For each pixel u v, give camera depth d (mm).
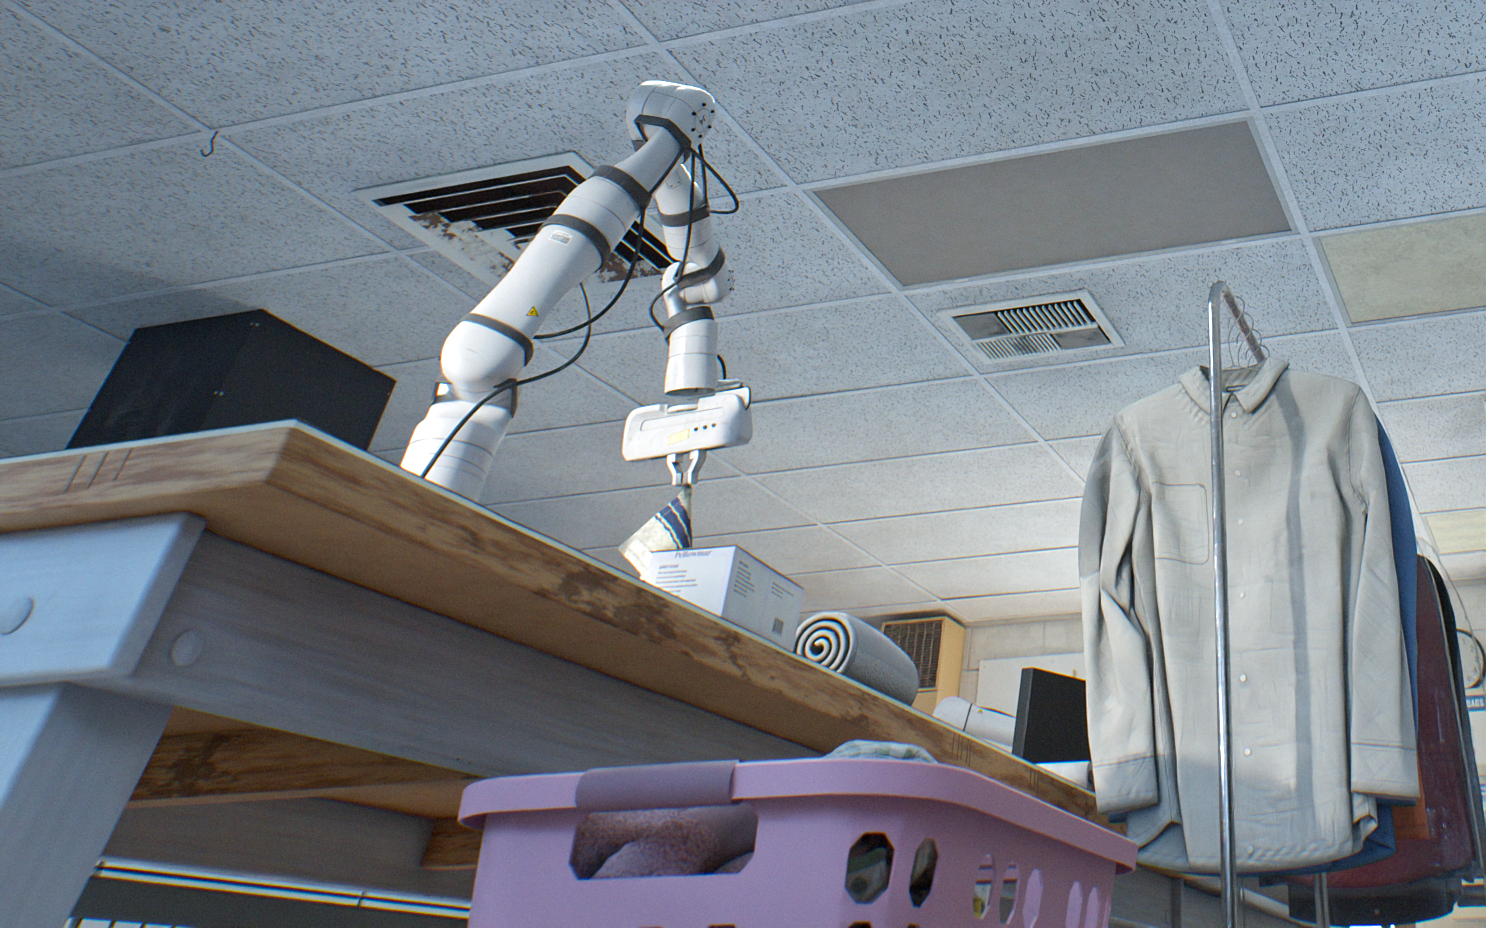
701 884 710
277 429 822
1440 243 3419
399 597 999
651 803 725
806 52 2736
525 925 722
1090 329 3759
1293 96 2881
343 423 3827
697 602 1241
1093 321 3912
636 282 3490
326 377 3800
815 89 2841
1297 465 2081
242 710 870
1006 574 5753
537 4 2603
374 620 976
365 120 2920
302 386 3719
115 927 2466
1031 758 2562
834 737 1463
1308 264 3503
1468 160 3091
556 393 4131
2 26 2642
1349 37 2706
